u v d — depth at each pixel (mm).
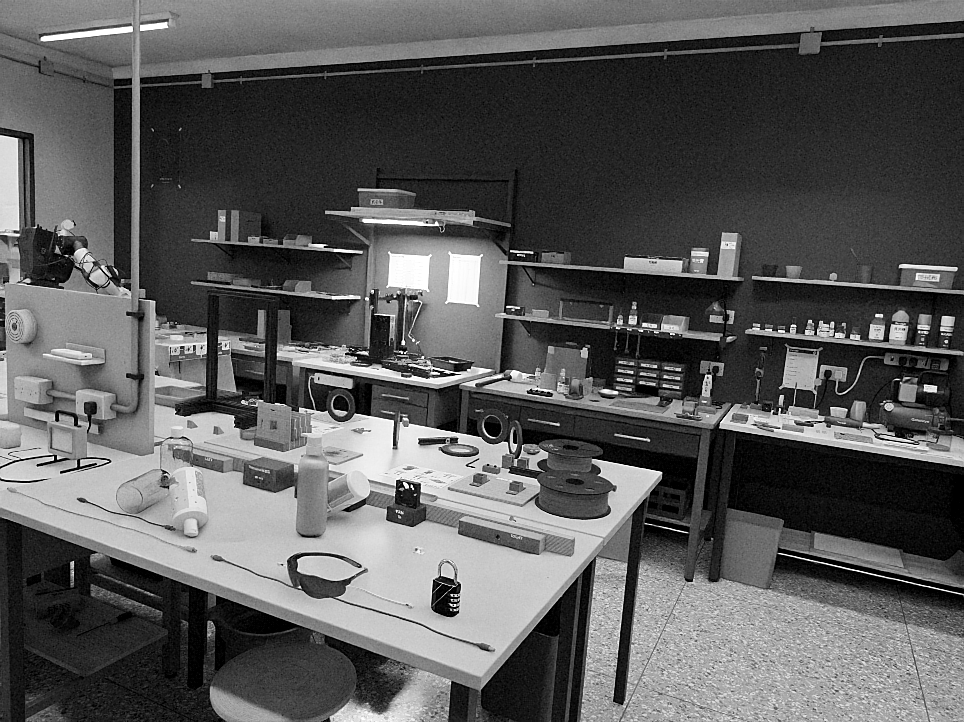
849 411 3470
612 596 3045
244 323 5162
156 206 5449
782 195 3513
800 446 3056
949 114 3182
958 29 3139
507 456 2122
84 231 5467
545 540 1531
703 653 2635
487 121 4173
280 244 4632
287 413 2133
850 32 3321
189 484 1506
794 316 3540
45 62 5010
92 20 4295
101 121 5480
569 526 1688
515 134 4103
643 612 2921
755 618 2940
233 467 1922
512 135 4112
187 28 4319
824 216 3440
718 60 3586
